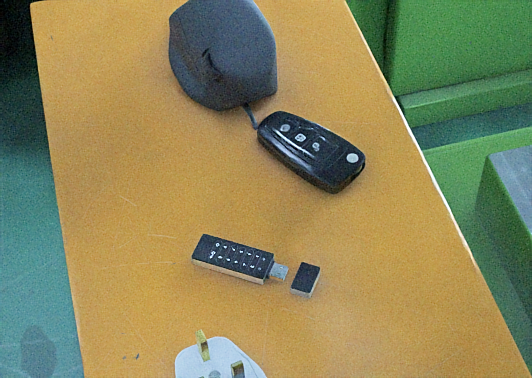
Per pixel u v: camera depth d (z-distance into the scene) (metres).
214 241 0.585
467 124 1.747
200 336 0.500
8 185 1.679
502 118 1.754
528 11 1.627
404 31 1.587
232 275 0.576
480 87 1.724
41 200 1.654
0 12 1.891
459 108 1.734
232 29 0.638
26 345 1.463
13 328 1.484
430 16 1.576
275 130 0.635
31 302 1.515
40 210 1.639
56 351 1.455
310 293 0.561
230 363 0.515
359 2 1.551
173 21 0.680
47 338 1.471
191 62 0.667
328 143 0.626
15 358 1.448
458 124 1.747
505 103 1.758
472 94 1.714
